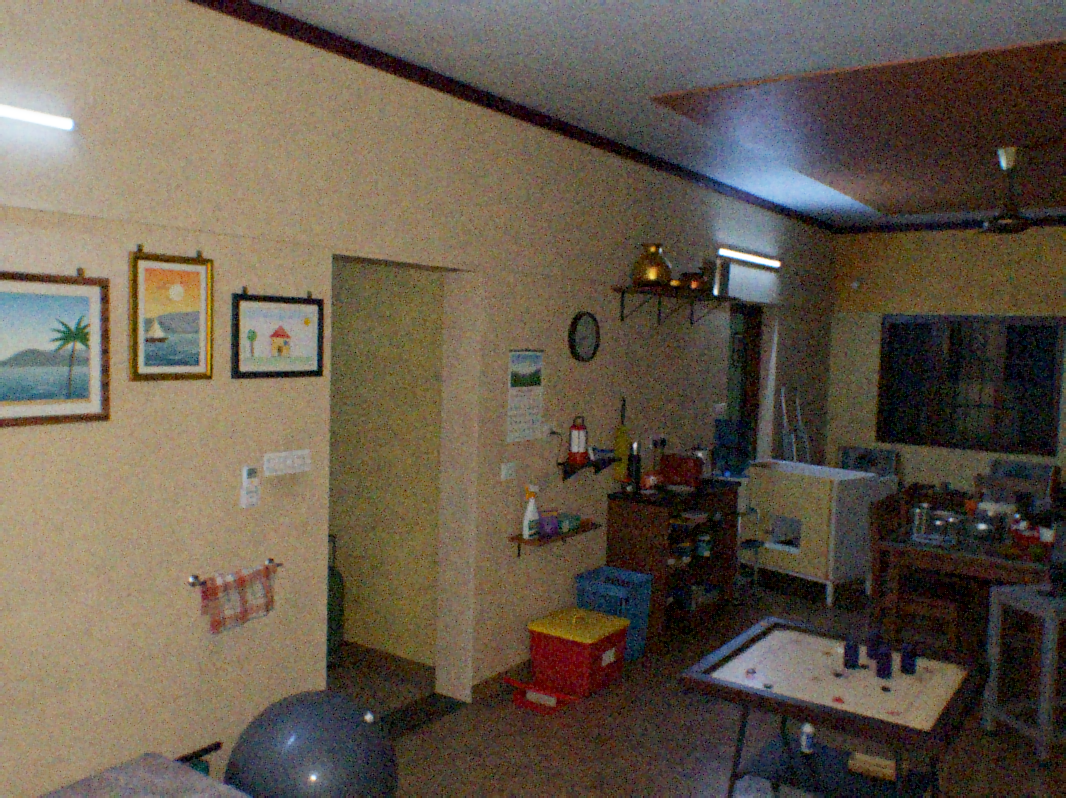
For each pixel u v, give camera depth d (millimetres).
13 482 2632
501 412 4536
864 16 3121
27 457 2660
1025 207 7101
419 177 3925
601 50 3573
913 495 5738
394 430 4808
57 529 2745
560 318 4917
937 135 4784
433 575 4694
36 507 2690
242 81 3164
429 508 4691
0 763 2652
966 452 8166
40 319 2650
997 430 8046
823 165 5672
